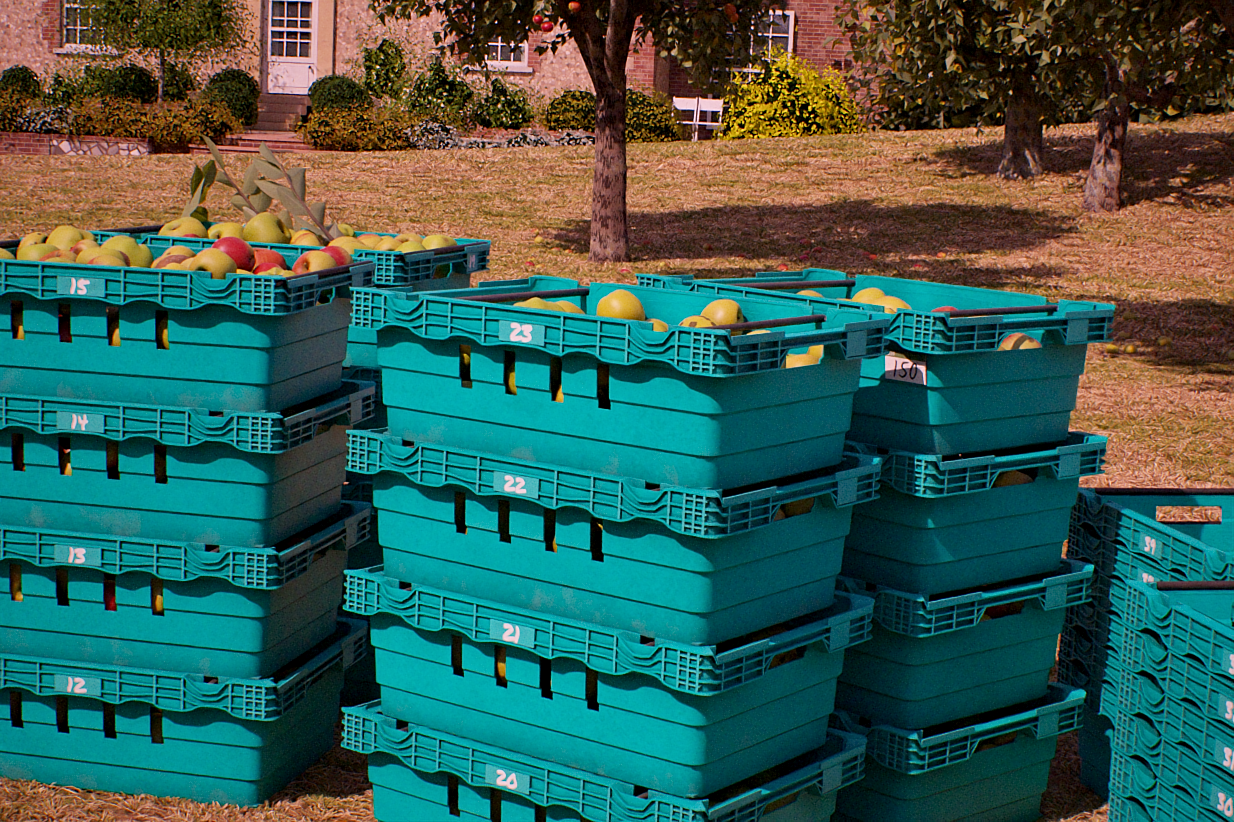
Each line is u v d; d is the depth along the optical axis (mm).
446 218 15547
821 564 2742
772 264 13206
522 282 3077
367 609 2821
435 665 2792
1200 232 14702
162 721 3028
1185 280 12761
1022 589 2966
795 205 16549
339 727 3443
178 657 3017
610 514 2564
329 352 3168
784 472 2651
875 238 14895
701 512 2485
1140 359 9028
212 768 3028
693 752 2565
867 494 2771
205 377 2956
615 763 2638
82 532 3002
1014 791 3071
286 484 3021
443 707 2799
